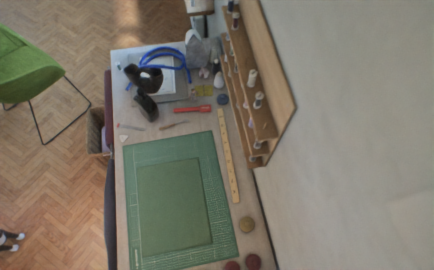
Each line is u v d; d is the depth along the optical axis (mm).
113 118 1412
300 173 709
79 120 2426
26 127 2395
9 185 2183
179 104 1448
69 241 2008
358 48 403
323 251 649
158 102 1440
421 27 304
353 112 440
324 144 554
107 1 3049
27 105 2487
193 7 1675
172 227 1182
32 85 1878
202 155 1323
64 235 2026
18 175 2216
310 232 711
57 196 2145
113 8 3005
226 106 1444
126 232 1178
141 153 1327
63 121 2421
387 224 406
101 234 2028
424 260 358
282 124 747
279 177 899
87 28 2881
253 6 838
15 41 2135
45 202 2126
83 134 2369
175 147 1340
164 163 1303
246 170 1295
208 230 1177
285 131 767
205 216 1201
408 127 337
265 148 920
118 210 1217
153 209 1214
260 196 1243
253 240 1165
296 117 673
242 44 942
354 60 416
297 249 842
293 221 833
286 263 996
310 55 551
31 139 2348
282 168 851
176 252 1142
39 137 2356
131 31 2868
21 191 2162
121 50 1599
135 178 1274
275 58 719
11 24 2880
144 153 1327
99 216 2082
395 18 333
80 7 3005
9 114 2448
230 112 1429
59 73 2016
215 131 1382
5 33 2081
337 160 514
